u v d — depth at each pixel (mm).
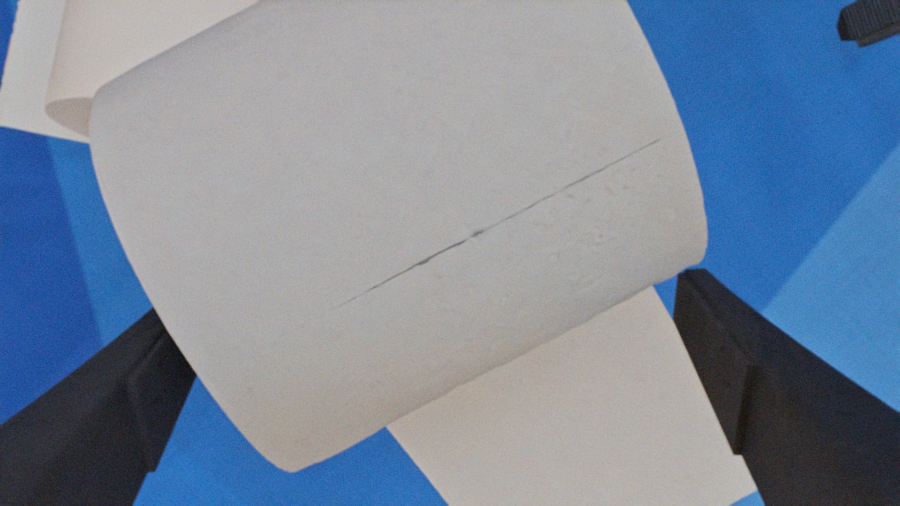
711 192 362
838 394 87
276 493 328
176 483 325
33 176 331
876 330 364
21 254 327
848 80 375
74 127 298
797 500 85
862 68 376
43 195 331
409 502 334
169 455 326
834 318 362
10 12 337
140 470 99
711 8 371
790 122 369
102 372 97
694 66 367
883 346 363
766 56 372
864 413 83
